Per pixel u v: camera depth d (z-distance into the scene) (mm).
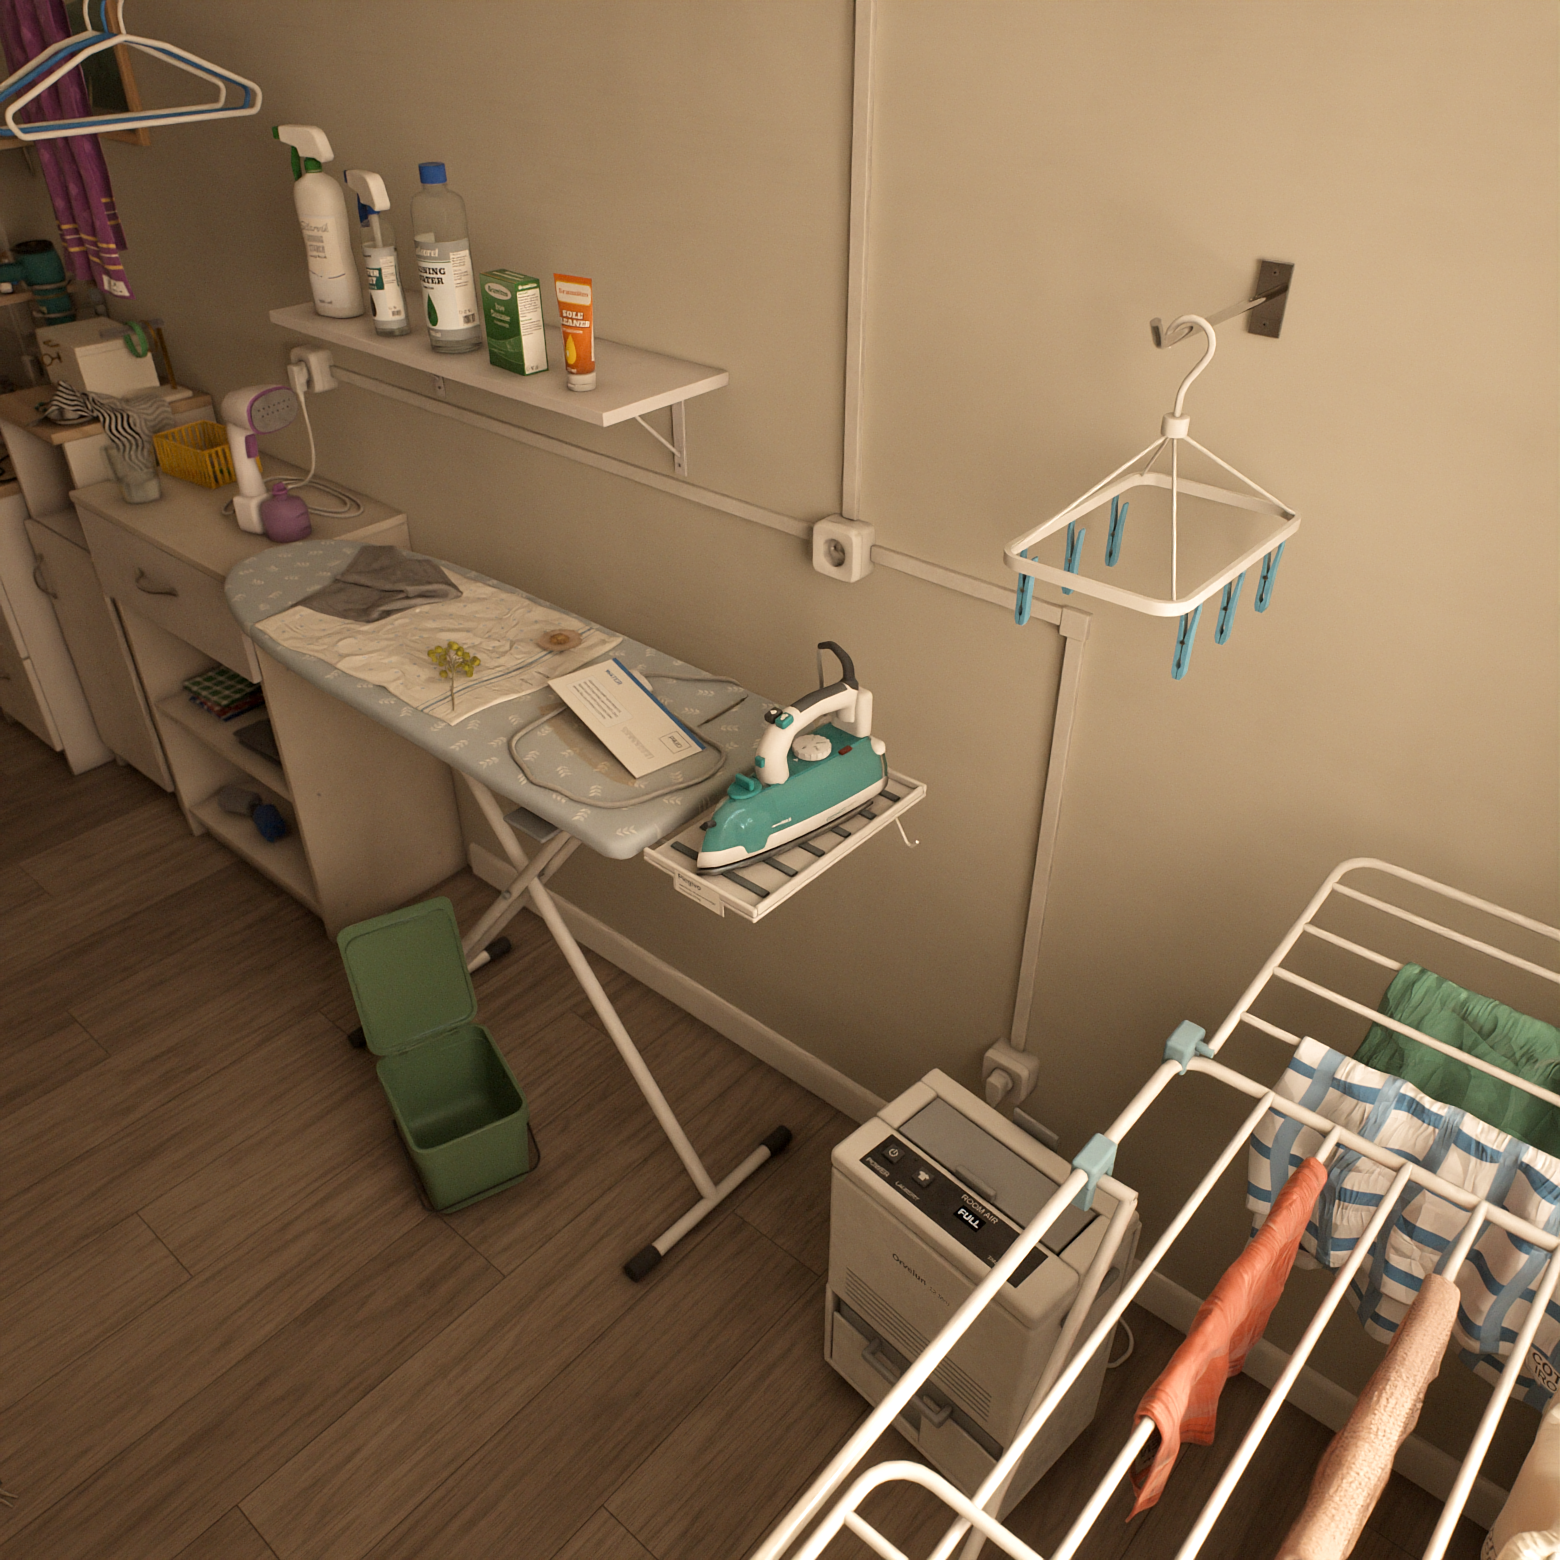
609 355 1834
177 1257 2112
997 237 1416
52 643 3135
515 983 2650
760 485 1824
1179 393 1166
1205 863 1593
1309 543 1331
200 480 2601
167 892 2905
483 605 2054
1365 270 1186
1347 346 1224
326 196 1912
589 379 1690
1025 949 1855
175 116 2055
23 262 2829
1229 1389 1912
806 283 1617
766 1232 2145
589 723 1706
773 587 1897
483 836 2872
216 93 2308
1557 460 1148
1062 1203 1063
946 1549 835
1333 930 1512
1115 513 1369
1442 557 1250
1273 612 1391
